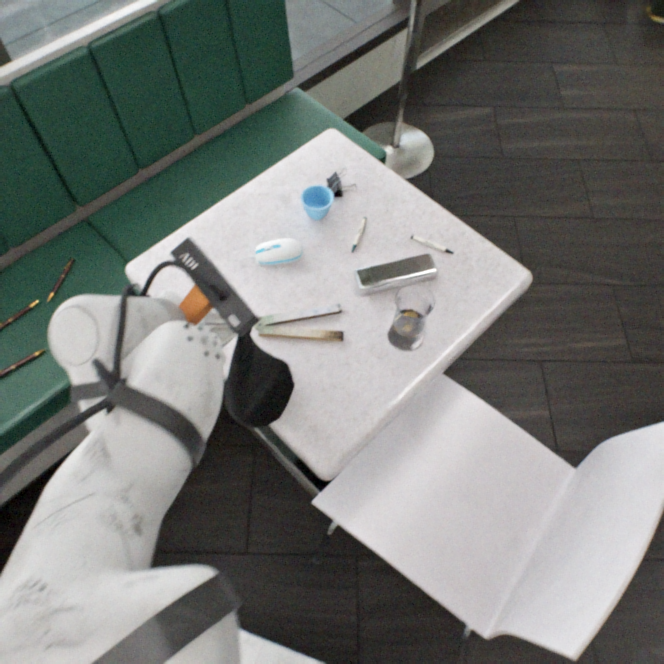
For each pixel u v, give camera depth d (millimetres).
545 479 1280
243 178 1684
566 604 914
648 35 2783
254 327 1066
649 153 2398
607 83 2606
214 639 305
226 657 309
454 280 1136
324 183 1254
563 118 2489
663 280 2085
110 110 1482
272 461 1737
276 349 1055
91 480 392
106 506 376
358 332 1075
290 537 1632
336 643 1505
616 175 2332
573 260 2121
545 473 1285
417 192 1246
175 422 437
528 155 2377
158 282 1121
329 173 1268
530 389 1866
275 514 1662
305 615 1536
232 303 647
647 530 894
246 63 1698
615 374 1898
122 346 523
